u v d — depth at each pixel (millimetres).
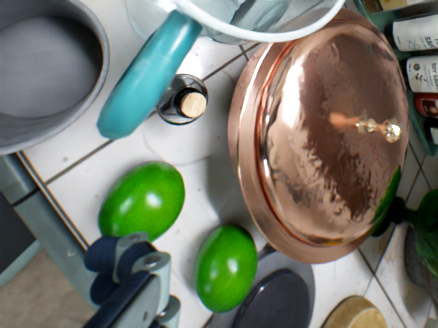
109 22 210
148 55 76
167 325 69
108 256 83
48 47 176
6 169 149
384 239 350
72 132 176
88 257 83
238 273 177
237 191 242
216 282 170
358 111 238
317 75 218
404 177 413
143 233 93
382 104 263
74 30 189
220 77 261
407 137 284
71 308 600
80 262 159
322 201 190
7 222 444
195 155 227
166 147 214
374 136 244
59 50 180
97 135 185
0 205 445
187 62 244
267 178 176
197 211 215
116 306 57
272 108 190
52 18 182
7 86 157
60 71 178
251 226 241
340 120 221
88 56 191
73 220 163
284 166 180
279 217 177
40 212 153
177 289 189
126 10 220
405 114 289
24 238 453
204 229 214
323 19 108
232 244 189
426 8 474
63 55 181
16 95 159
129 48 215
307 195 184
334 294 277
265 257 229
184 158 220
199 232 211
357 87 245
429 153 454
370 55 270
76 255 159
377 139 246
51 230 154
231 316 198
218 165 237
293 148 187
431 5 464
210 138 239
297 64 212
